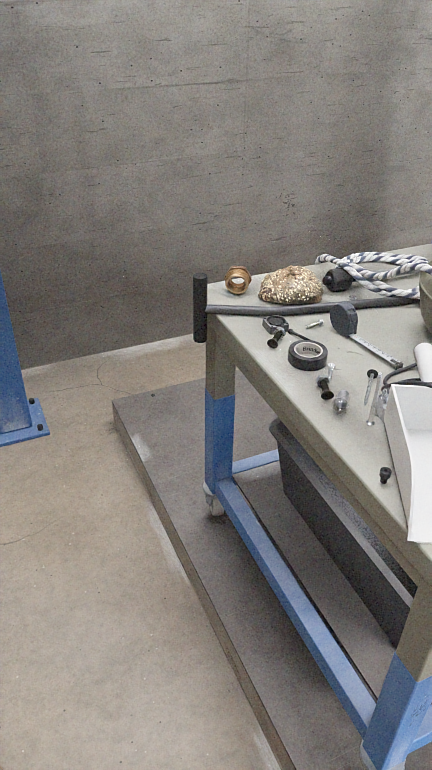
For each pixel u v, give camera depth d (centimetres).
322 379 84.6
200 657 122.7
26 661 121.2
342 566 110.8
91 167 177.1
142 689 117.2
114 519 151.9
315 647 101.4
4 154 165.6
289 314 101.6
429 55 201.8
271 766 106.3
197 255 207.6
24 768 105.1
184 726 111.6
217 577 128.9
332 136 203.7
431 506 67.4
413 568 69.1
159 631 127.3
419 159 223.5
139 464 161.1
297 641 117.3
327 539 113.3
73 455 170.4
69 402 189.9
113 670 120.1
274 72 183.7
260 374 90.6
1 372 164.4
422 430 78.0
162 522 151.4
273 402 94.0
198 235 203.6
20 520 151.0
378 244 237.7
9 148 165.3
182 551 138.0
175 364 208.0
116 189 183.7
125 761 106.5
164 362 208.9
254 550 118.5
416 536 63.6
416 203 234.3
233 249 212.1
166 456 159.0
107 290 200.9
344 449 75.2
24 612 130.2
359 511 77.4
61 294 195.0
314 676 111.6
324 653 99.9
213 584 127.5
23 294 189.7
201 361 209.7
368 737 89.0
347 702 94.6
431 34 197.8
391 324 100.3
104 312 204.9
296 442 125.5
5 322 157.0
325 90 193.6
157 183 187.9
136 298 207.0
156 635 126.5
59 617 129.4
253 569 130.8
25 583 136.1
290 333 96.6
